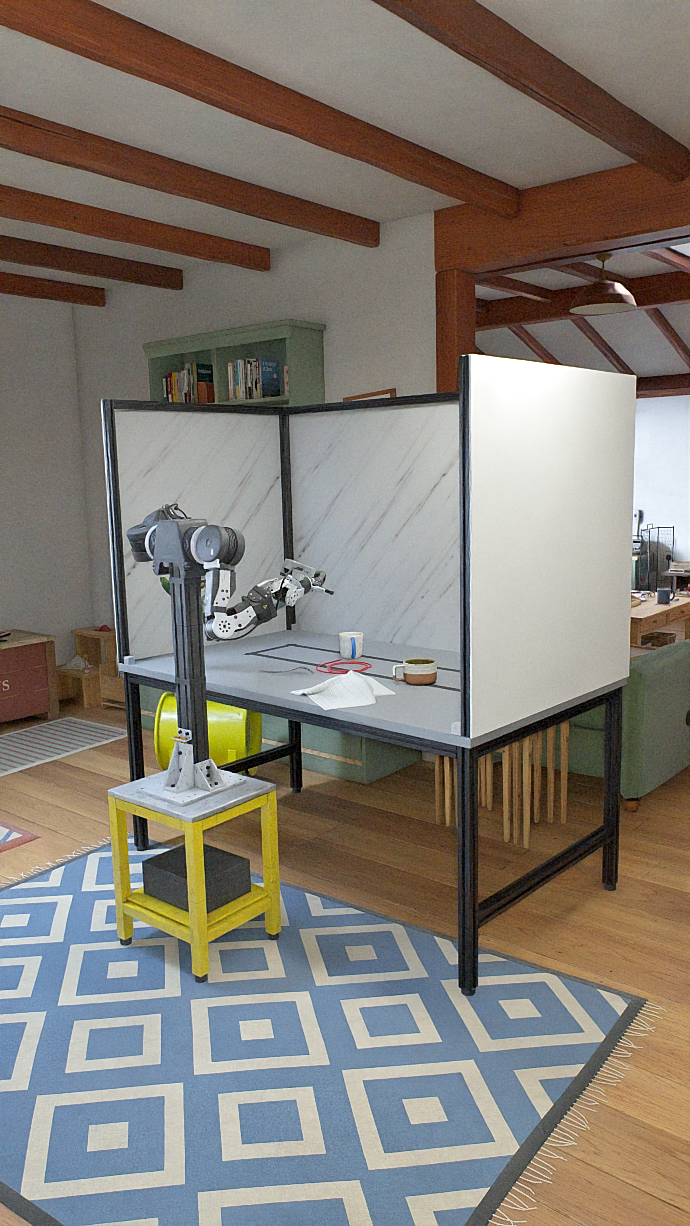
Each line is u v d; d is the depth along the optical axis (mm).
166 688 3116
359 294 4246
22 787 4111
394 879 3099
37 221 3574
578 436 2516
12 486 5437
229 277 4759
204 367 4803
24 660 5088
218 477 3537
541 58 2410
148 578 3338
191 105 2736
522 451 2314
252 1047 2202
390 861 3242
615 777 2911
